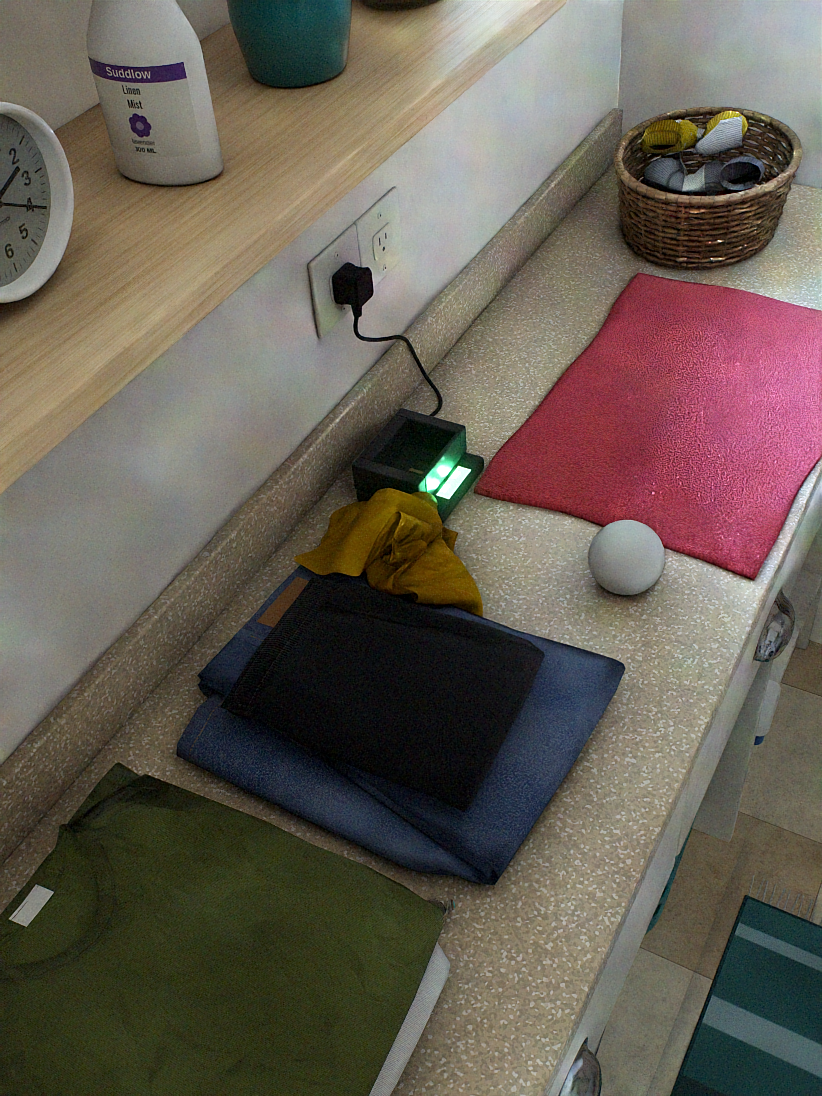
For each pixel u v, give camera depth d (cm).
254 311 102.8
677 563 109.9
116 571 96.2
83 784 96.4
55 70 74.7
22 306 60.1
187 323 60.6
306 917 78.1
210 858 81.8
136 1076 71.2
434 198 127.0
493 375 133.9
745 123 148.3
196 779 95.9
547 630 105.0
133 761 97.7
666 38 159.9
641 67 164.3
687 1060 163.4
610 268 148.9
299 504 116.5
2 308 60.1
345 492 120.8
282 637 97.6
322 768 92.6
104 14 62.9
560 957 82.5
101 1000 74.8
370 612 100.1
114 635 98.6
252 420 107.7
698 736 95.4
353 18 86.7
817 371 129.2
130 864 82.4
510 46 84.8
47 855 91.6
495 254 141.5
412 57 80.5
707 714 97.0
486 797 88.5
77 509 89.5
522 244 148.2
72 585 91.6
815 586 200.7
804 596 199.2
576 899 85.7
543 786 89.1
